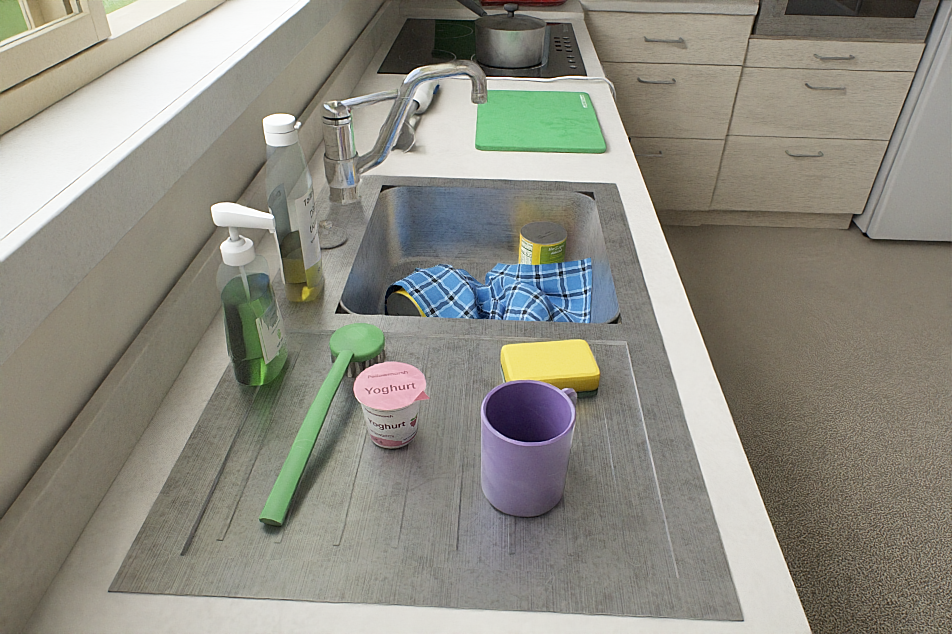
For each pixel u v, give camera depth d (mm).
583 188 1159
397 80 1642
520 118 1409
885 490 1762
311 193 819
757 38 2456
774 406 2013
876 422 1966
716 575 558
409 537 590
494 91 1551
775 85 2537
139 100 771
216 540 585
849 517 1690
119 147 659
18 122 698
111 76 842
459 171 1212
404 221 1188
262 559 563
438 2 2286
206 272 815
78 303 610
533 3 2238
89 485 592
